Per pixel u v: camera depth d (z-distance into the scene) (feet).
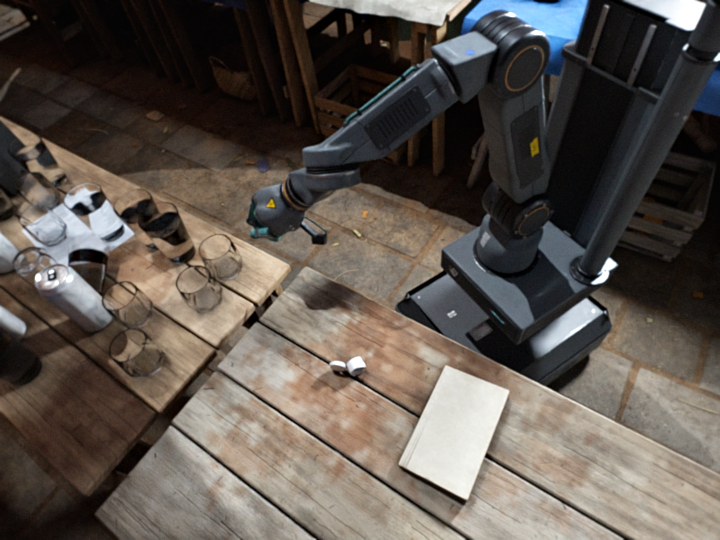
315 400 2.430
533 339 4.381
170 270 3.181
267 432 2.353
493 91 2.229
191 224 3.428
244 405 2.450
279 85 7.704
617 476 2.083
